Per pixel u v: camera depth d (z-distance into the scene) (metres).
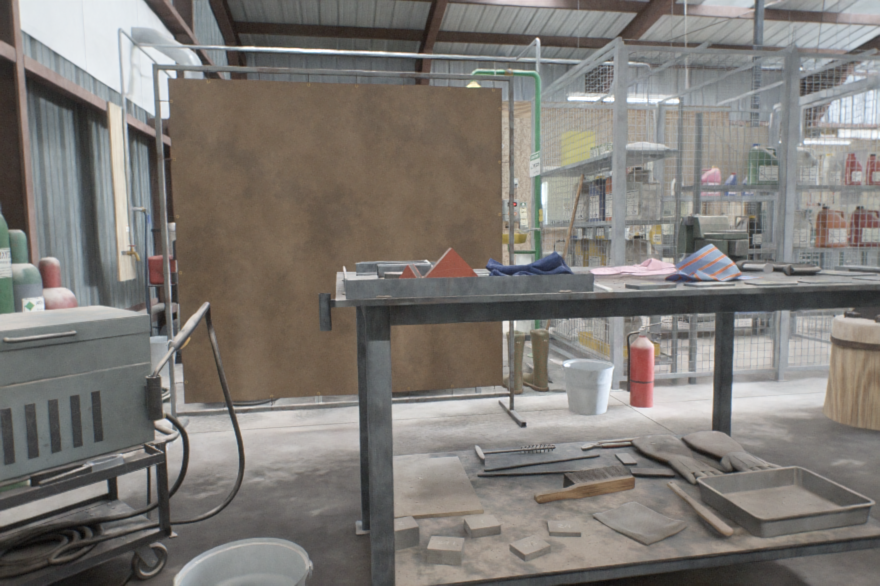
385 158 3.057
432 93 3.073
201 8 8.181
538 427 3.091
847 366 3.081
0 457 1.437
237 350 3.020
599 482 1.734
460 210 3.160
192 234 2.938
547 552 1.426
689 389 3.796
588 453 2.070
